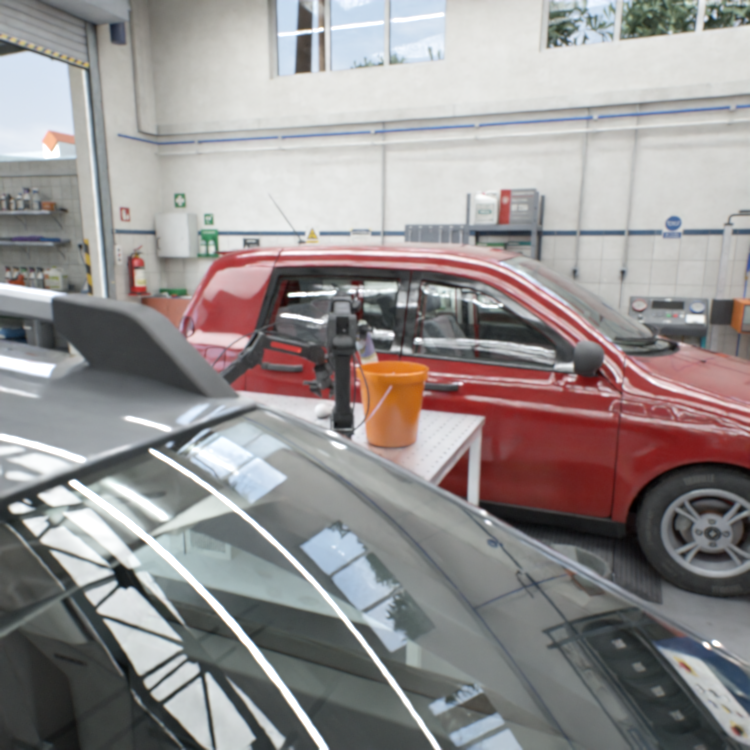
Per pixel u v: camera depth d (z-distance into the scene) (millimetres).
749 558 2705
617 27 5328
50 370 461
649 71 5235
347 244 3539
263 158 6612
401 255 3258
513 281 3041
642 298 5166
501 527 483
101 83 6230
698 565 2799
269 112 6492
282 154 6527
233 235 6912
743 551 2720
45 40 5596
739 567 2723
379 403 2229
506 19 5542
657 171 5346
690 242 5357
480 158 5833
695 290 5410
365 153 6212
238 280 3539
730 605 2734
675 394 2721
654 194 5385
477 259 3144
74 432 341
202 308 3584
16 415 348
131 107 6645
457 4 5662
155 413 404
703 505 2797
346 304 2138
